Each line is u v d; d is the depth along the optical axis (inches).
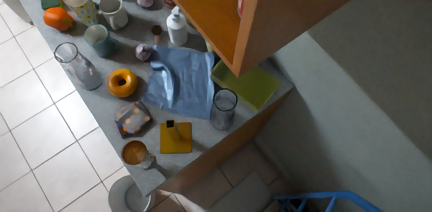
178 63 41.60
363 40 25.66
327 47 30.27
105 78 40.73
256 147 73.98
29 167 71.53
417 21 20.57
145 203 69.14
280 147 61.90
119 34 43.00
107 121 38.77
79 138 73.98
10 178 70.59
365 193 42.02
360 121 32.96
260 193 70.21
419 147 27.62
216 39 19.36
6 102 76.69
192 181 61.41
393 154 31.47
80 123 75.23
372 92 28.56
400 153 30.41
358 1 23.70
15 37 82.91
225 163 72.63
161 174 36.71
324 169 49.27
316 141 45.55
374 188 39.06
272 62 41.96
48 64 80.38
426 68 22.13
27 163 71.86
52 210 68.47
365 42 25.61
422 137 26.56
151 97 39.91
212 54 40.51
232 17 19.92
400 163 31.37
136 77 39.94
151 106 39.54
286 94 42.34
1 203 68.78
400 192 34.56
